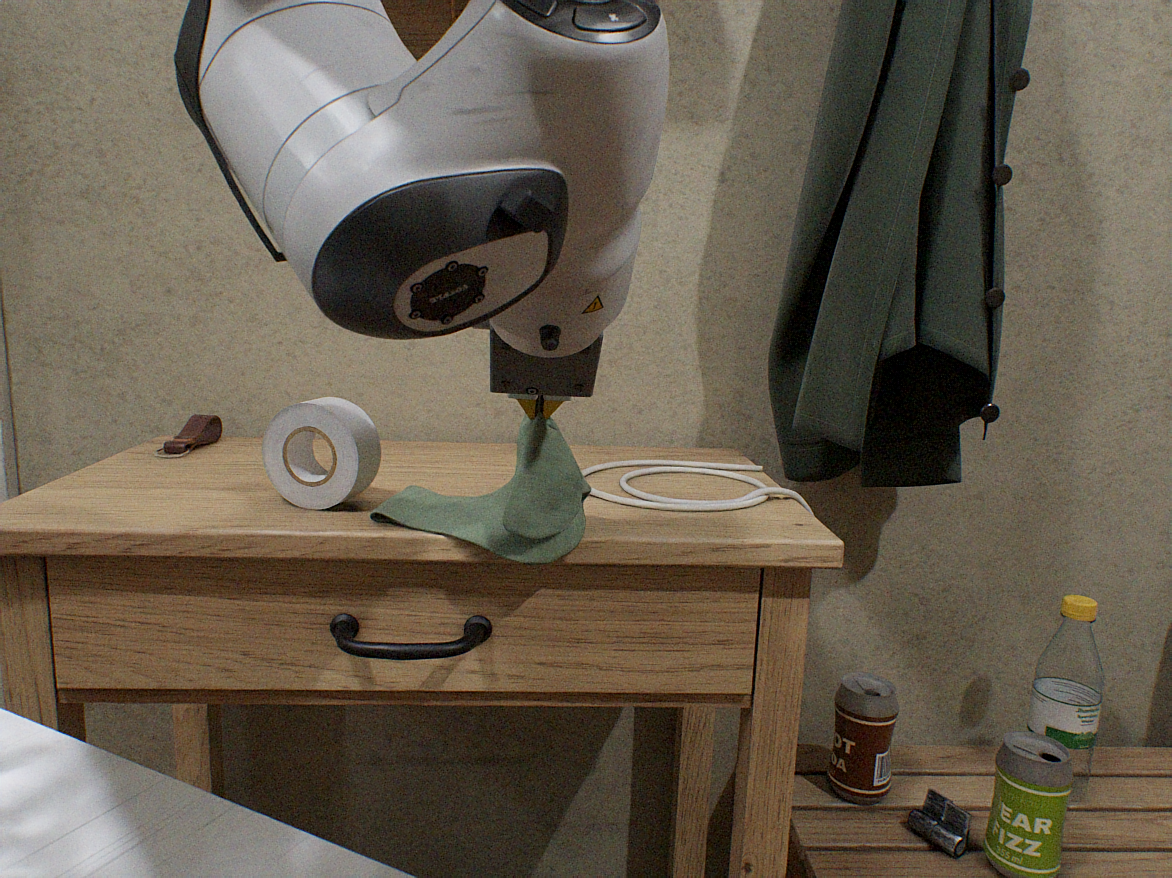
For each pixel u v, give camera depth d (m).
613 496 0.703
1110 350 0.967
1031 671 1.039
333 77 0.337
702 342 0.944
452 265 0.335
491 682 0.642
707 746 0.967
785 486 0.980
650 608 0.637
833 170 0.782
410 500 0.657
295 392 0.934
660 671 0.647
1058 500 0.999
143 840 0.353
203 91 0.369
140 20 0.856
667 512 0.680
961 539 1.002
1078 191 0.932
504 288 0.366
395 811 1.035
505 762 1.030
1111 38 0.903
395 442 0.919
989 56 0.766
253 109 0.345
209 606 0.621
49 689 0.630
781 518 0.674
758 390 0.957
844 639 1.020
